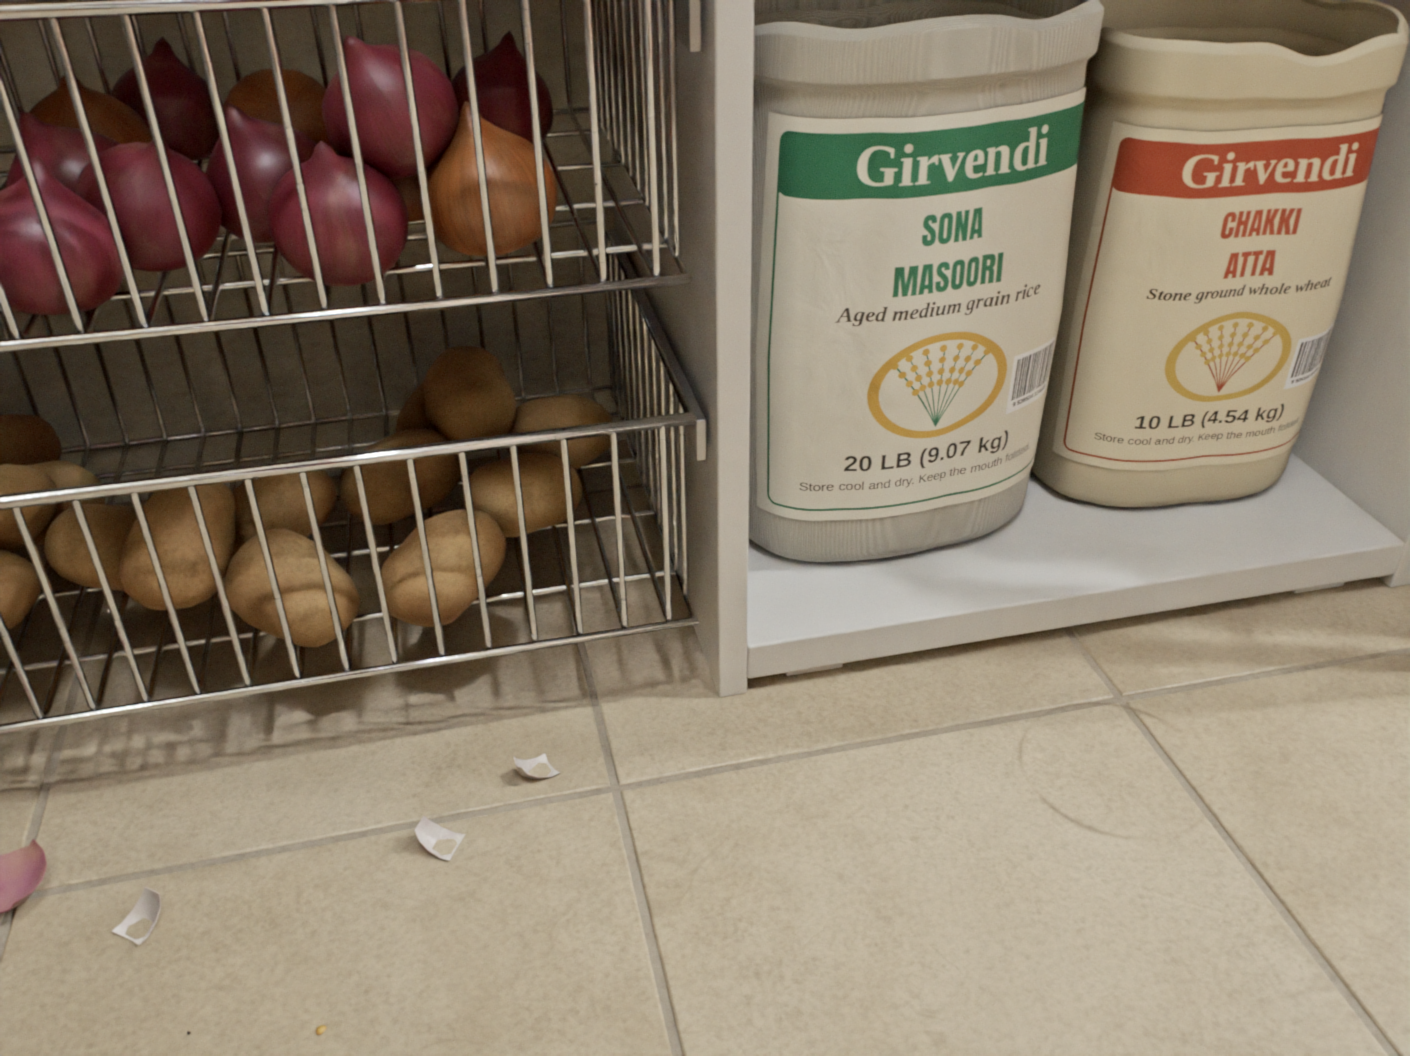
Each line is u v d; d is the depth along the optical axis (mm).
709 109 615
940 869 696
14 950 660
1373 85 762
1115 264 820
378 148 626
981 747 776
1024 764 763
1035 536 896
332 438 1036
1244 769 758
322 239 615
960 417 814
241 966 649
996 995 630
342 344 993
